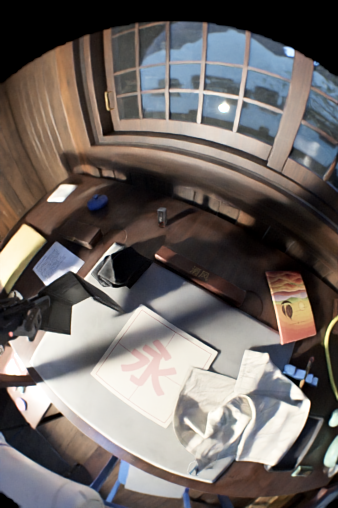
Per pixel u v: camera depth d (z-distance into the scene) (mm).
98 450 714
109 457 695
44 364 302
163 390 295
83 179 626
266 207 379
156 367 315
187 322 357
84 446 713
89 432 245
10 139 428
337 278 379
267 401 268
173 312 366
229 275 408
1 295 375
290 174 297
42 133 459
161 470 211
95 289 254
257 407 250
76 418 257
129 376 305
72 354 319
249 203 403
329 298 381
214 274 383
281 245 463
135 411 276
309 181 273
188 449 221
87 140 441
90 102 292
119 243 447
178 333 344
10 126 325
